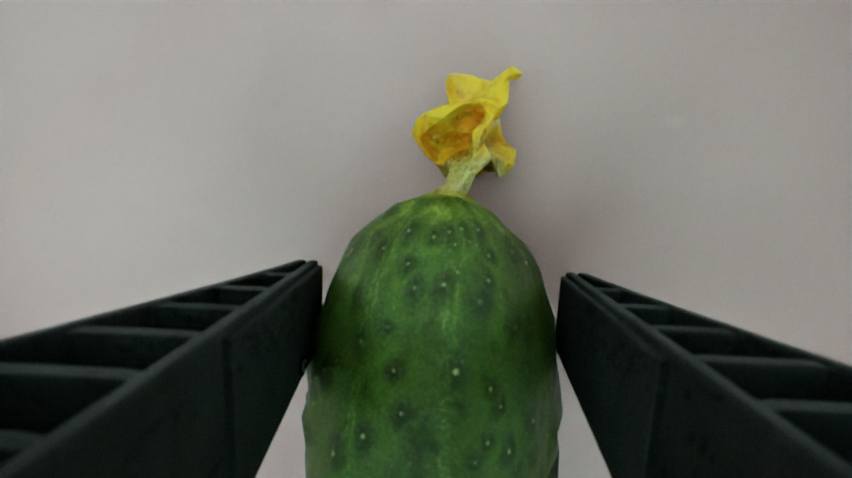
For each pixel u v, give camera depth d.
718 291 0.120
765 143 0.115
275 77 0.119
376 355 0.082
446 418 0.080
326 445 0.089
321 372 0.091
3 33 0.122
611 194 0.118
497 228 0.096
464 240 0.088
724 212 0.118
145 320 0.067
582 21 0.114
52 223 0.127
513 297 0.087
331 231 0.123
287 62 0.119
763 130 0.115
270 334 0.073
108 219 0.126
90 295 0.128
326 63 0.118
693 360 0.055
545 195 0.119
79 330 0.057
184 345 0.053
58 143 0.124
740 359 0.057
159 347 0.057
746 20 0.112
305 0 0.117
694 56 0.114
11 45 0.122
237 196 0.123
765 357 0.064
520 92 0.117
